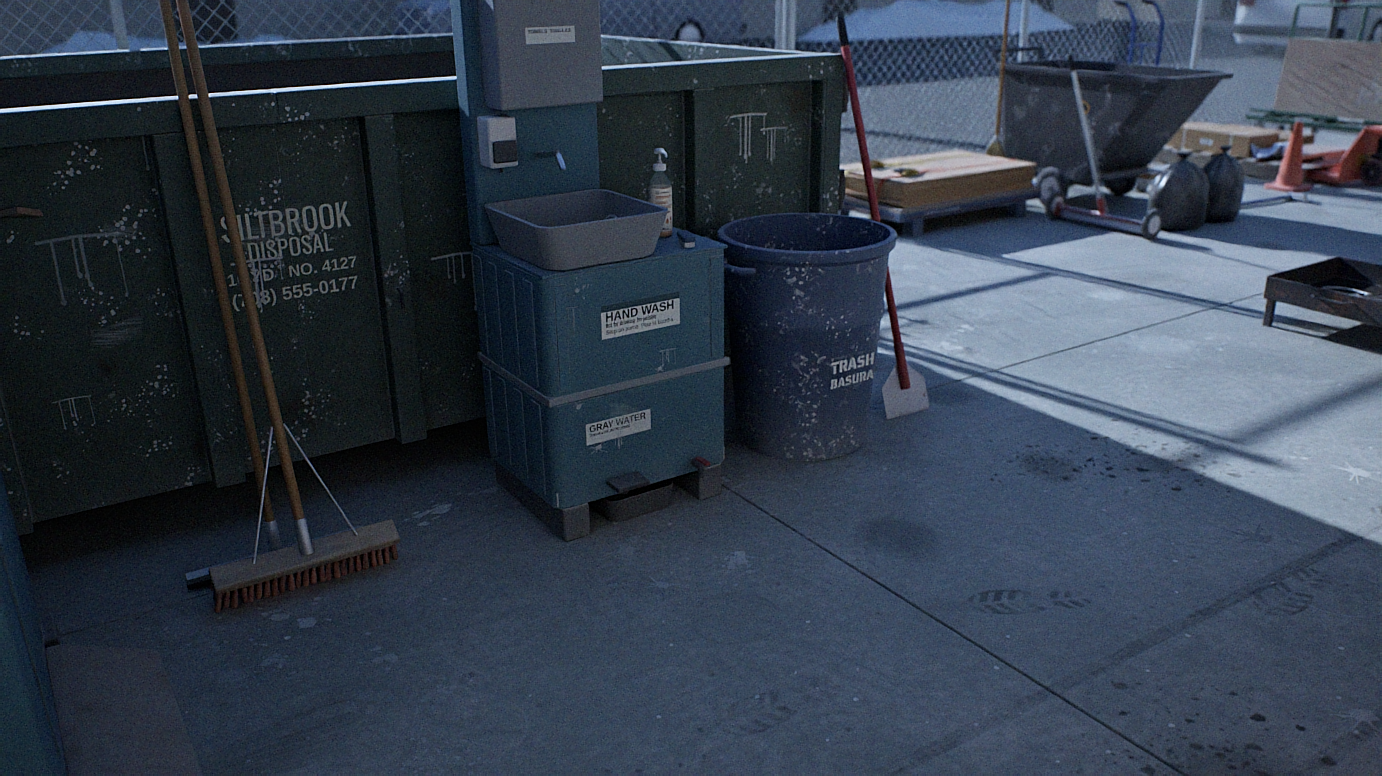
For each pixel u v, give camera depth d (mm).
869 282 3266
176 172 2677
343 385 3147
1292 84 9126
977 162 6809
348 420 3187
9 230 2570
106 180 2653
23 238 2591
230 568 2639
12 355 2652
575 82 2875
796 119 3759
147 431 2883
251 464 3066
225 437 2939
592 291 2787
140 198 2707
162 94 4610
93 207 2655
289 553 2710
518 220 2741
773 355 3325
